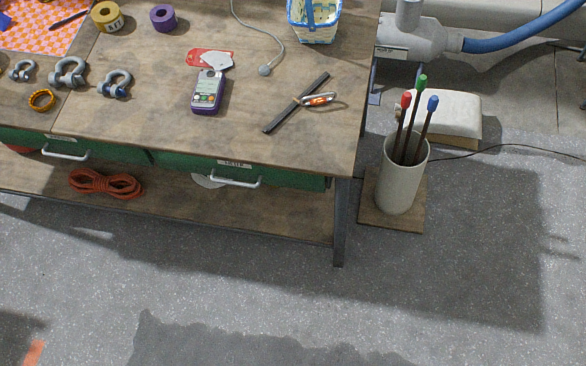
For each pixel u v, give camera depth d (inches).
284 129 55.04
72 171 78.65
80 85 59.21
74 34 63.05
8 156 83.69
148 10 64.54
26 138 60.49
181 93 57.99
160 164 59.64
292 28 61.98
